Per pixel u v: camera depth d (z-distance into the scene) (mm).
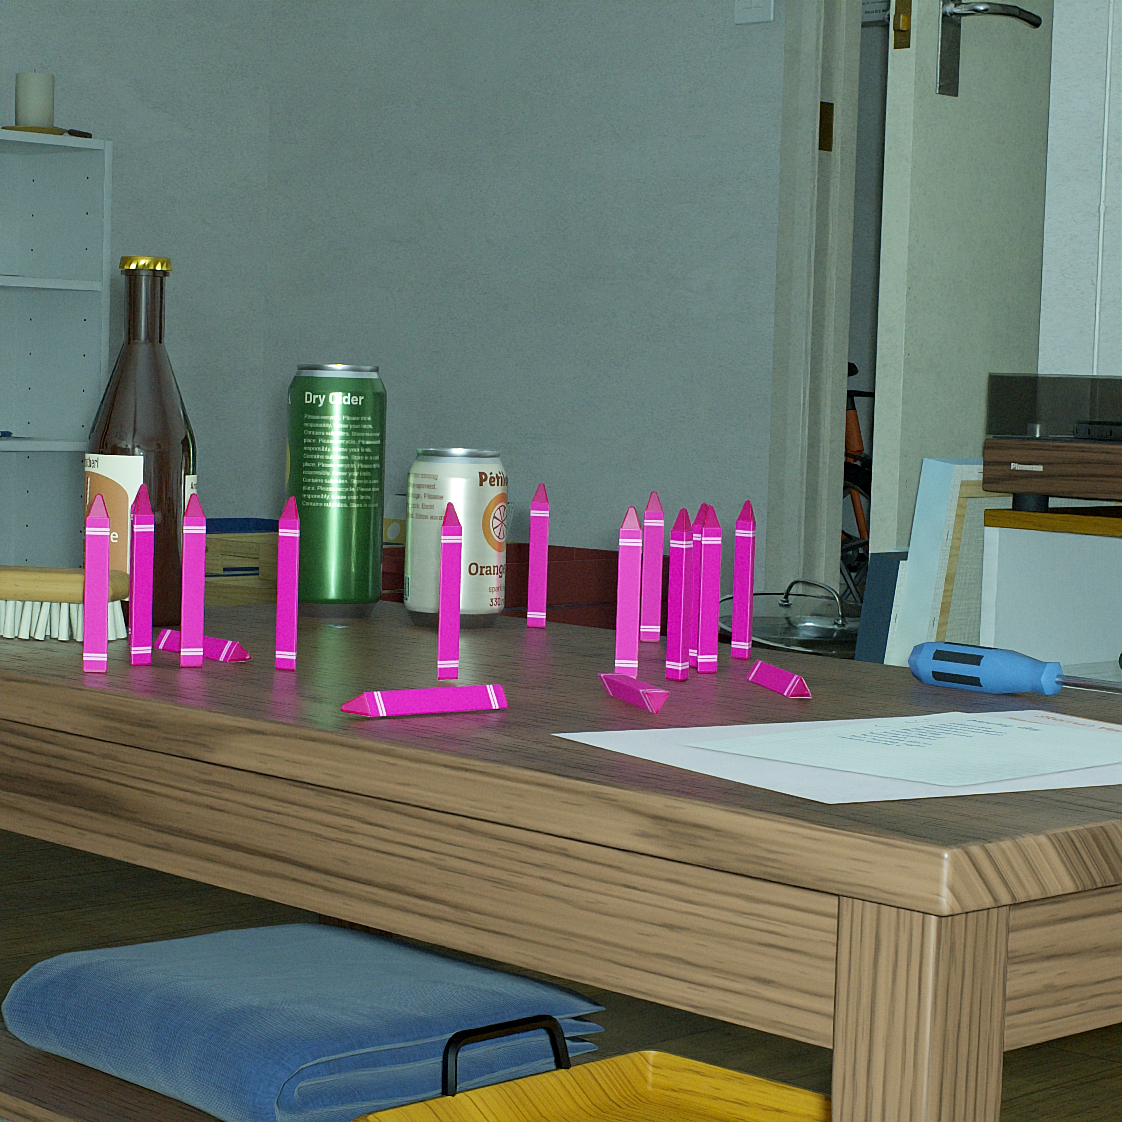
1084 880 1009
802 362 4410
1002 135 3258
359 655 1535
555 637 1679
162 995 1525
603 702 1346
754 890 1065
